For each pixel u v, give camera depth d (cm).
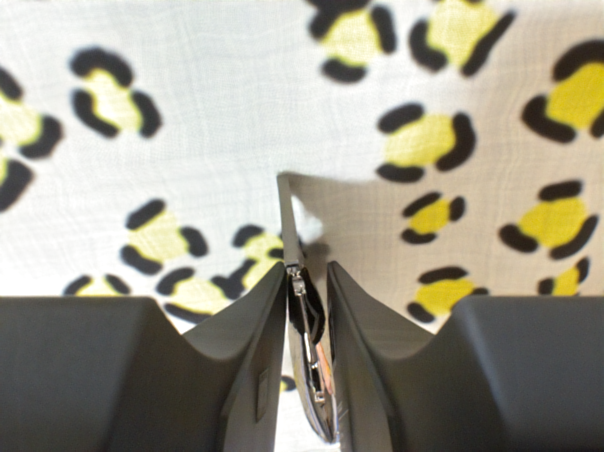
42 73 10.8
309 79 11.4
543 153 12.9
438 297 16.6
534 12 10.8
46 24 10.2
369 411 7.0
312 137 12.4
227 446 5.7
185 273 15.0
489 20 10.8
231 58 10.9
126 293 15.4
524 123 12.5
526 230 14.3
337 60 11.2
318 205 13.8
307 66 11.2
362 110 12.0
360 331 8.3
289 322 14.3
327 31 10.7
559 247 14.4
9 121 11.5
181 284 15.3
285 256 10.7
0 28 10.2
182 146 12.3
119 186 12.9
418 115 12.2
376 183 13.4
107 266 14.6
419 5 10.5
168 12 10.2
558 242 14.3
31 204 13.0
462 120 12.4
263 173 12.9
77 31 10.3
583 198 13.6
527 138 12.7
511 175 13.4
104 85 11.1
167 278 15.1
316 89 11.6
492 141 12.8
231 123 12.0
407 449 5.1
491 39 11.1
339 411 11.5
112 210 13.3
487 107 12.2
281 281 12.1
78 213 13.3
